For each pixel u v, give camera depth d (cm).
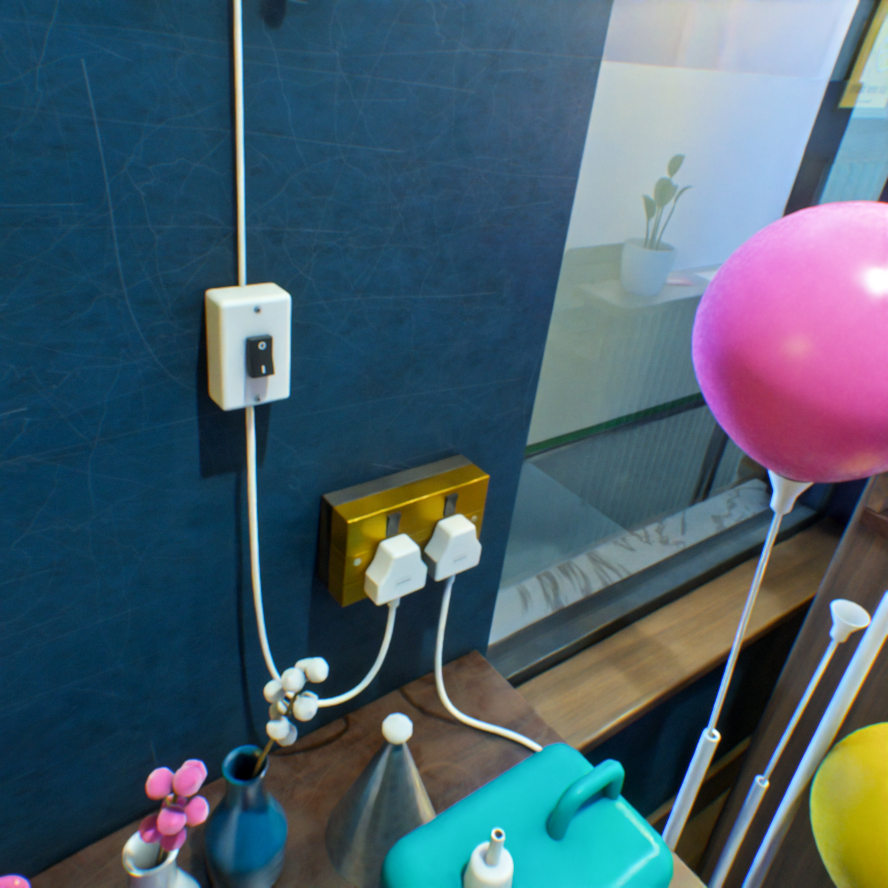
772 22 90.7
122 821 65.3
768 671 166.6
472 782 72.6
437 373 64.1
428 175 54.6
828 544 165.2
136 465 50.9
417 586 64.6
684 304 106.4
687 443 125.5
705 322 64.3
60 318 43.8
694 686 141.1
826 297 55.8
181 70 41.8
